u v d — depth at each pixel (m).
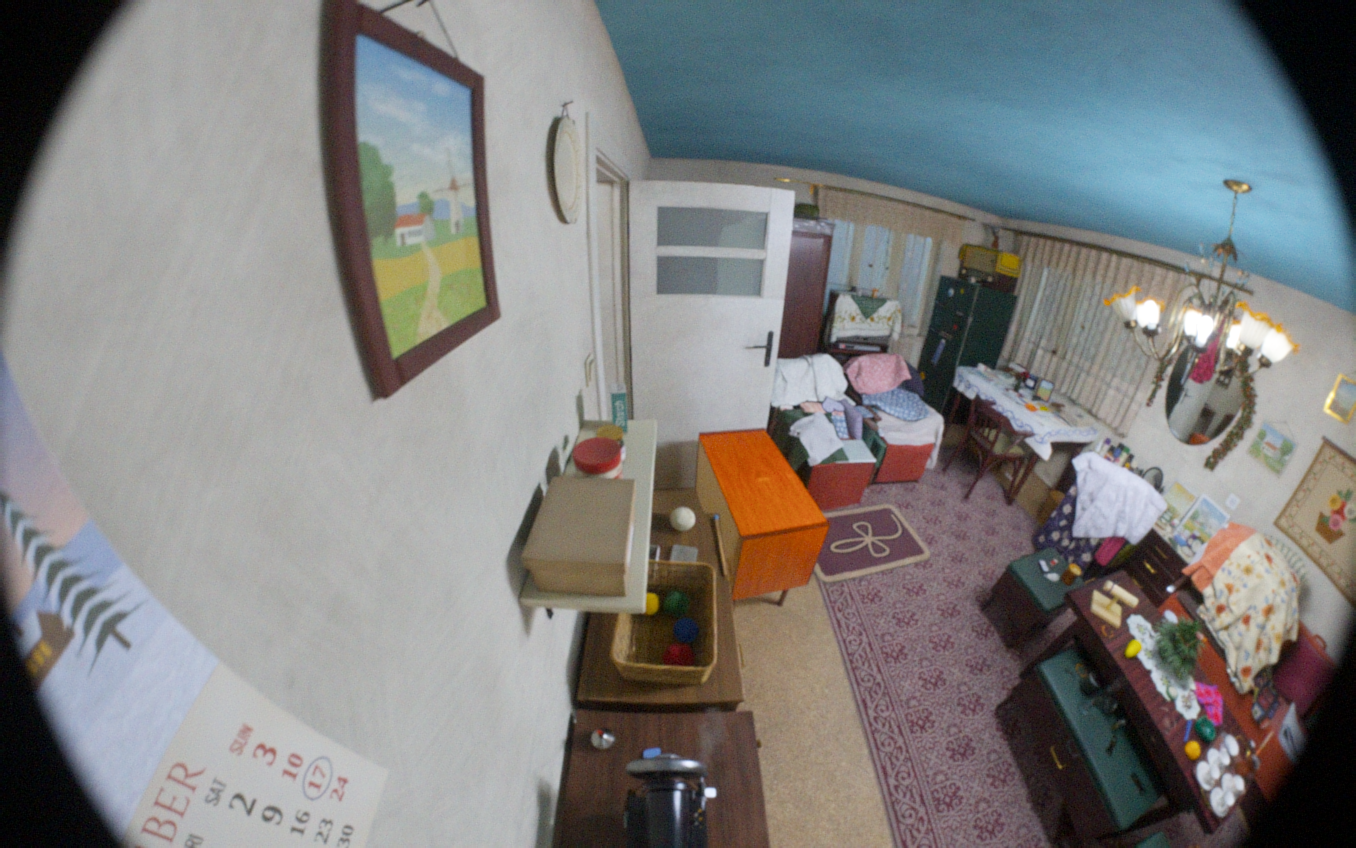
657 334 2.137
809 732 1.277
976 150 1.312
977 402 2.486
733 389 2.379
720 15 0.658
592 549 0.539
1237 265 0.750
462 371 0.404
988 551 2.096
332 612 0.190
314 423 0.191
